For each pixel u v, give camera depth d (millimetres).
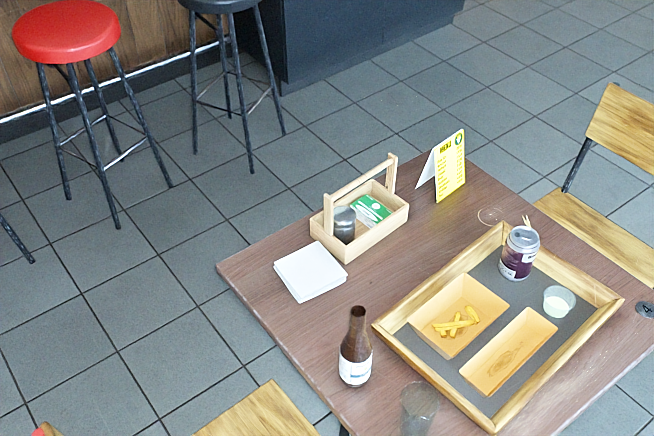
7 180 2684
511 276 1325
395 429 1125
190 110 3025
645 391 2004
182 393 1999
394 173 1414
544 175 2702
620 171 2718
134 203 2588
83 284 2300
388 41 3250
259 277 1363
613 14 3641
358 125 2944
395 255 1406
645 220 2517
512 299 1312
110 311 2217
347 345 1099
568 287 1331
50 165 2750
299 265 1368
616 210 2556
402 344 1197
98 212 2553
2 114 2572
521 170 2724
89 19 2083
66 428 1922
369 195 1523
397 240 1437
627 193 2624
